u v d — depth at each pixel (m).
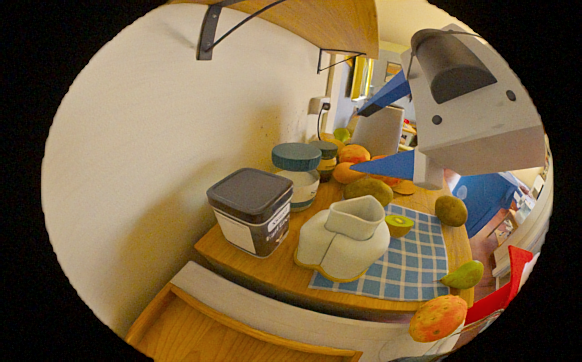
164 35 0.073
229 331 0.135
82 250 0.065
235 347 0.112
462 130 0.051
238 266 0.222
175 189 0.208
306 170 0.268
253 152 0.366
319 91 0.595
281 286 0.202
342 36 0.259
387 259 0.241
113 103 0.082
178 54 0.113
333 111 0.819
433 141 0.068
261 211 0.173
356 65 0.905
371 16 0.115
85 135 0.065
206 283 0.204
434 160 0.085
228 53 0.176
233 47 0.175
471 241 1.146
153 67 0.098
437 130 0.065
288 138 0.506
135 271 0.145
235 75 0.218
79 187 0.071
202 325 0.133
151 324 0.098
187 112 0.180
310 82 0.487
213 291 0.194
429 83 0.054
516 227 0.666
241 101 0.264
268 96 0.327
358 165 0.170
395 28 1.465
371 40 0.245
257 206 0.180
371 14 0.107
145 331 0.077
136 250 0.152
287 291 0.208
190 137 0.203
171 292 0.155
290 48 0.299
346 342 0.132
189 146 0.208
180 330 0.112
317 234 0.182
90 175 0.084
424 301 0.162
